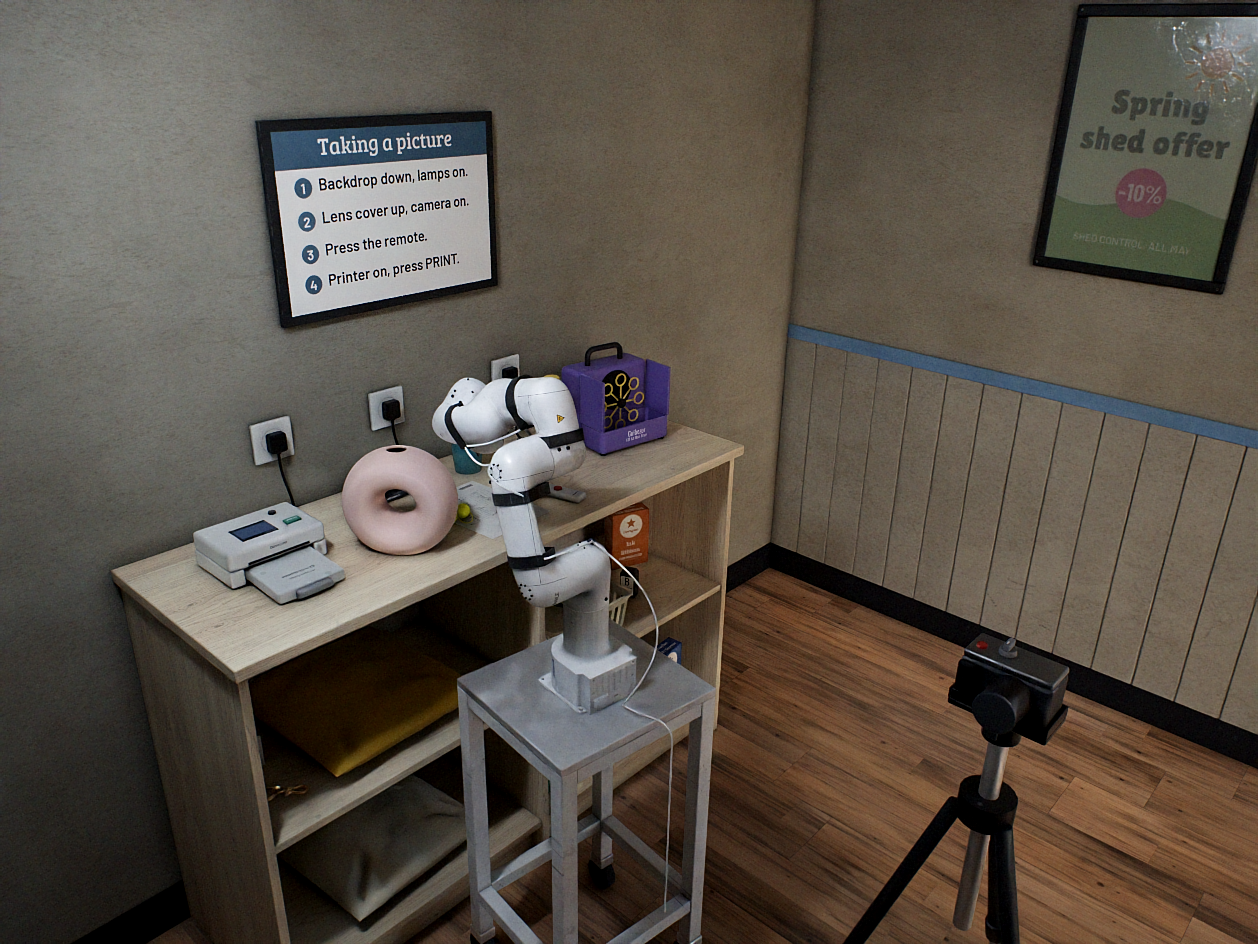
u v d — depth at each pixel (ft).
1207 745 9.014
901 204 9.541
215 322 5.997
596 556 5.462
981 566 10.043
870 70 9.370
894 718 9.319
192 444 6.107
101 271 5.436
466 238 7.155
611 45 7.743
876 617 10.960
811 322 10.605
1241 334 7.919
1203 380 8.200
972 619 10.288
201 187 5.709
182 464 6.095
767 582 11.621
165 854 6.793
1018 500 9.573
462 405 5.758
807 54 9.672
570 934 5.683
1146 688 9.248
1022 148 8.644
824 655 10.256
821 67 9.696
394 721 6.344
